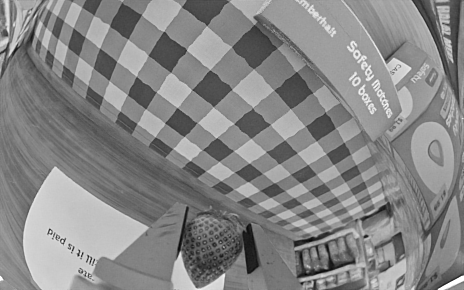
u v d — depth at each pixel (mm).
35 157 119
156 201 222
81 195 151
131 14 119
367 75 70
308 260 1420
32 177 106
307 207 292
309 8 56
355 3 91
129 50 143
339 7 52
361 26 55
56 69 151
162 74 160
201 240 84
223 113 184
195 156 230
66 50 135
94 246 132
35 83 138
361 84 74
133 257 55
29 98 125
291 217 320
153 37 135
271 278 69
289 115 177
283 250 354
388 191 181
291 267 337
